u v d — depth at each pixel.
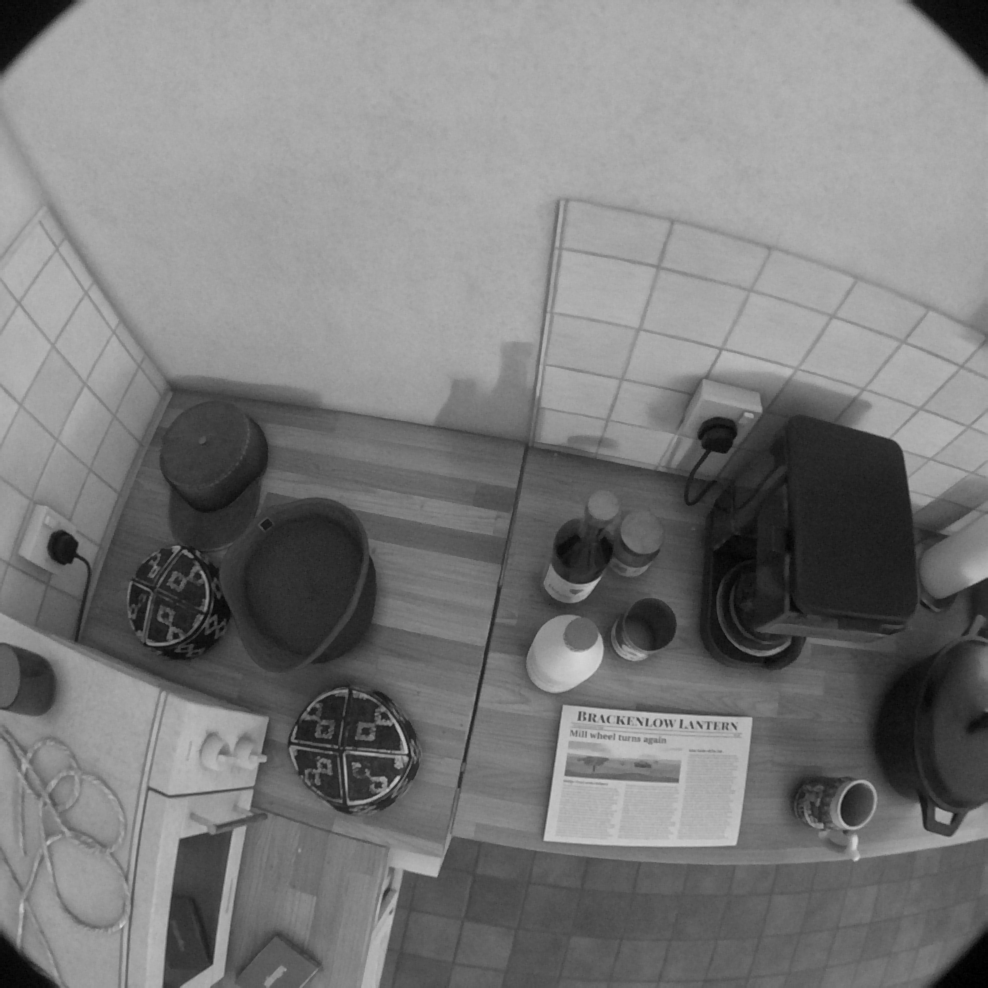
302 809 0.717
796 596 0.533
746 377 0.671
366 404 0.940
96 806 0.464
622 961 1.309
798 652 0.655
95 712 0.508
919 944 1.202
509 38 0.351
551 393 0.800
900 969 1.168
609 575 0.865
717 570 0.827
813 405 0.682
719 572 0.826
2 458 0.584
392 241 0.596
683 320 0.610
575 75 0.375
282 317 0.755
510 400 0.852
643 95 0.378
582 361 0.721
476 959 1.319
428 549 0.878
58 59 0.335
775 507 0.620
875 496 0.570
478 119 0.434
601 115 0.407
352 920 0.651
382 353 0.800
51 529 0.678
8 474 0.601
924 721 0.616
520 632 0.830
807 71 0.306
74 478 0.755
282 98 0.424
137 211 0.571
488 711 0.784
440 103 0.422
